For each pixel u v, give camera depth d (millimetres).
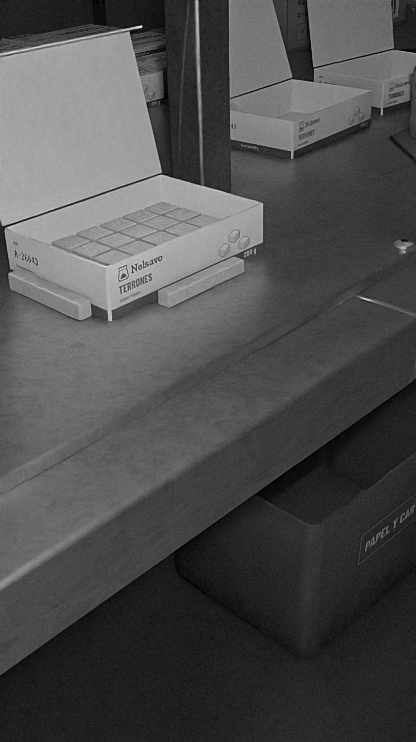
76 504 345
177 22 558
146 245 505
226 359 428
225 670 1075
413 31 1178
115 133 541
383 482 1033
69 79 515
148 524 358
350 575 1067
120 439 382
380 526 1073
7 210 495
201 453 372
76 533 331
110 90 536
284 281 497
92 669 1082
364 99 773
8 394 401
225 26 566
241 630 1129
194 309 470
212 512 389
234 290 488
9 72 488
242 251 519
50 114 508
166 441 380
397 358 468
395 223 589
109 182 541
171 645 1111
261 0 796
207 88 572
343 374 433
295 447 422
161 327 453
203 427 388
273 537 1015
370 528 1055
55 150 513
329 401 431
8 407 392
